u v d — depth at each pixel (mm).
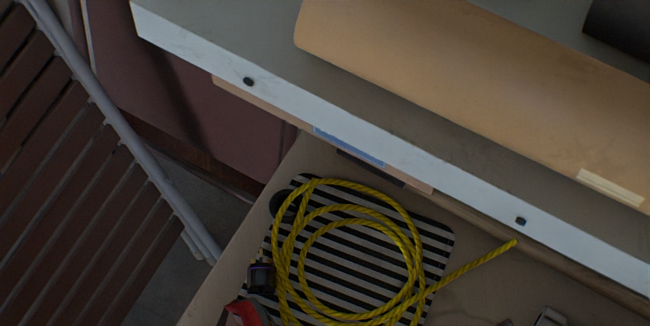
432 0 1021
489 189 1070
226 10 1134
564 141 989
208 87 1922
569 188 1061
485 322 1447
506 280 1472
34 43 1644
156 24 1148
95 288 1954
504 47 1000
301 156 1539
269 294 1450
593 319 1452
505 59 995
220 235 2310
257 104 1224
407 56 1013
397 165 1132
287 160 1536
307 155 1540
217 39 1120
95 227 1901
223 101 1932
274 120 1895
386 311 1445
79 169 1819
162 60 1930
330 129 1143
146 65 1972
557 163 1010
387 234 1485
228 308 1411
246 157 2047
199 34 1122
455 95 1011
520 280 1472
